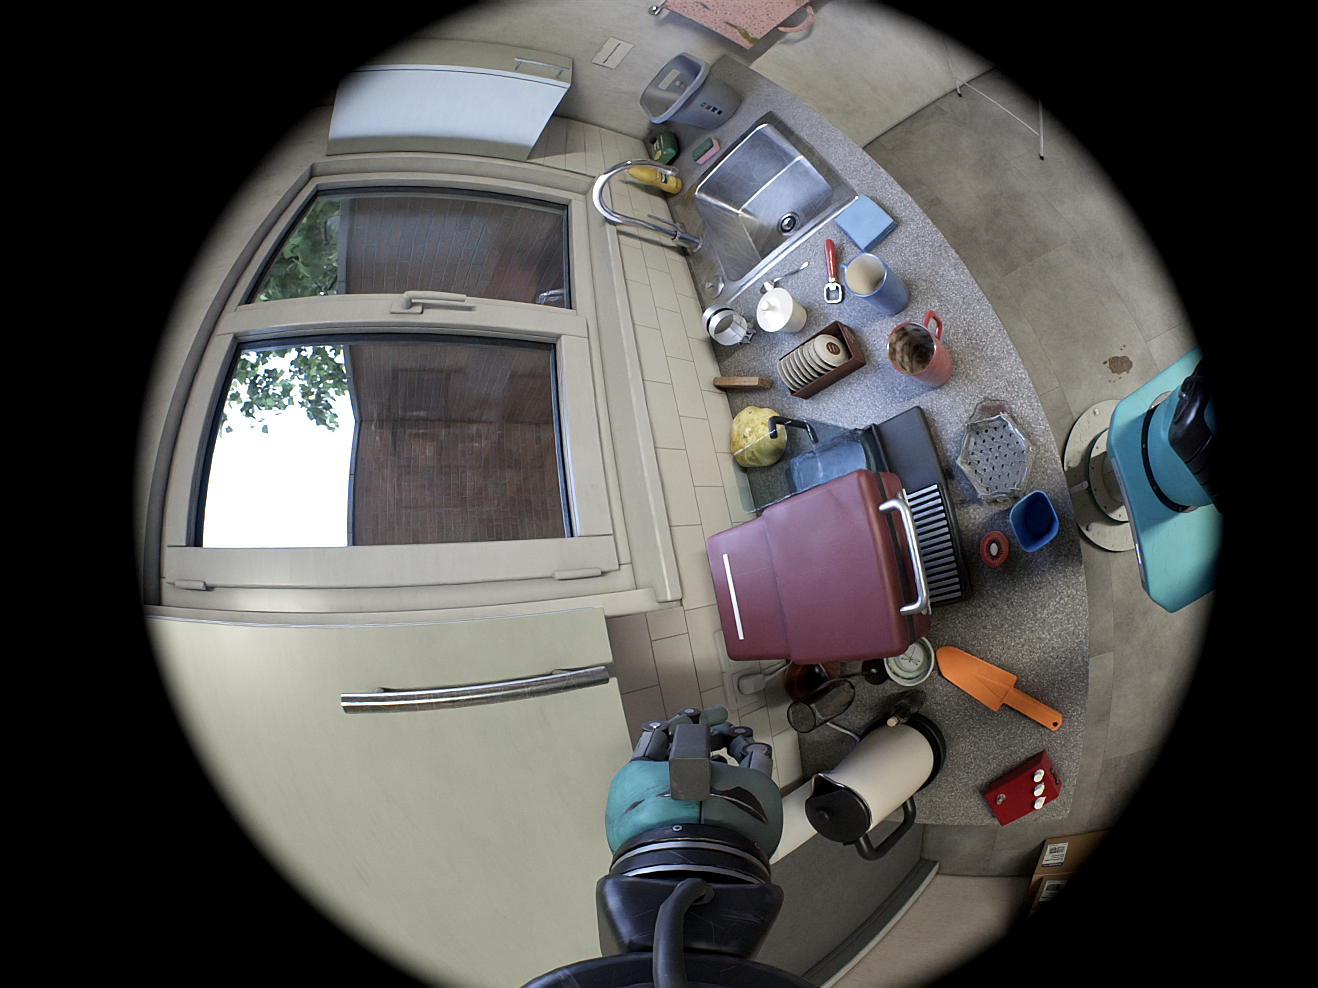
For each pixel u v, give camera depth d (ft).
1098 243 1.740
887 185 1.699
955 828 3.288
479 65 1.413
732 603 1.839
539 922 0.540
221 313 1.043
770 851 0.378
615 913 0.200
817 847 2.661
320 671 0.539
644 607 2.210
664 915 0.172
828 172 2.022
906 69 2.251
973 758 1.423
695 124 2.828
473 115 1.930
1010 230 2.798
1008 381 1.401
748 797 0.434
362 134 1.470
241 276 1.133
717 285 3.045
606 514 2.376
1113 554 2.298
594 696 0.884
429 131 1.884
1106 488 2.164
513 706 0.773
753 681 2.276
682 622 2.277
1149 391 0.713
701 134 3.110
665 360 2.823
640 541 2.379
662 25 2.022
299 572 1.291
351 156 1.611
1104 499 2.205
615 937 0.174
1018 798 1.027
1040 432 1.286
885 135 3.778
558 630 0.891
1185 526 0.573
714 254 3.088
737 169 2.991
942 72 2.028
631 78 2.929
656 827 0.375
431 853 0.508
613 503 2.506
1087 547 2.618
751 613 1.741
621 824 0.406
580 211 3.181
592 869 0.693
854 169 1.854
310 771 0.423
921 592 1.049
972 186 2.994
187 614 0.679
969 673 1.545
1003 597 1.459
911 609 1.078
